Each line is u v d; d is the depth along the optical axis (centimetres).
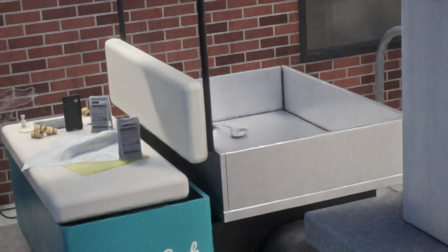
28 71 500.2
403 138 178.6
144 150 344.2
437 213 171.9
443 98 163.9
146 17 518.9
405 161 179.4
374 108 365.8
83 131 374.8
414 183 177.6
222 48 542.0
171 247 317.0
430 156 170.9
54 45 502.3
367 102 370.1
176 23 526.9
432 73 165.8
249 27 545.5
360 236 178.5
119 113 526.8
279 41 555.7
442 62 162.3
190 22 530.1
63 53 505.3
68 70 508.8
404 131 177.9
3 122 501.7
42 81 504.6
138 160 332.9
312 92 414.7
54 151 349.9
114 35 514.2
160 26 523.5
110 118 373.5
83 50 509.3
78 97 374.5
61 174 323.3
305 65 566.8
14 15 489.8
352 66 580.3
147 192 309.4
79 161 335.4
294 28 557.5
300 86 425.2
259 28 548.3
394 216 187.1
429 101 168.2
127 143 333.4
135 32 518.6
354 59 579.6
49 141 364.1
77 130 376.9
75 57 508.5
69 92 512.1
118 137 334.0
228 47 543.4
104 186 308.1
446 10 158.6
